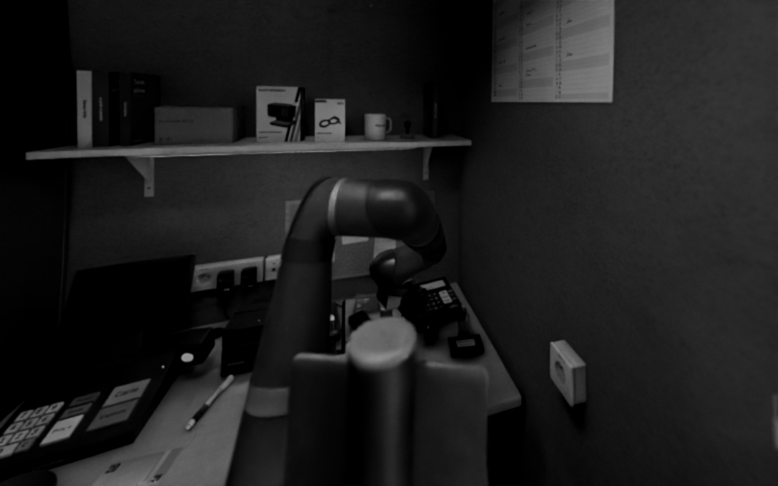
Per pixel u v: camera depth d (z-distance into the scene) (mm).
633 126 618
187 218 1263
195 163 1266
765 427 436
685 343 525
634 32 618
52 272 1085
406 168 1507
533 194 953
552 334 859
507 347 1101
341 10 1409
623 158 640
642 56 600
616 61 659
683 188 525
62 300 1125
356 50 1431
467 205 1483
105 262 1200
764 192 426
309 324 554
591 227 723
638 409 611
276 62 1339
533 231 951
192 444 858
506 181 1117
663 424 565
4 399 983
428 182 1540
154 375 982
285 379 522
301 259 572
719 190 475
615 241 658
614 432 666
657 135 570
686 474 534
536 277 933
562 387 752
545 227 893
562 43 822
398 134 1493
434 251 802
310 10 1373
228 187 1299
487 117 1276
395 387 388
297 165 1371
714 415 490
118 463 831
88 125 1027
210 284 1256
